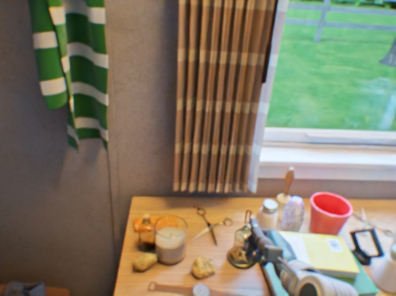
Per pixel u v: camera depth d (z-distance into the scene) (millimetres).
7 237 1076
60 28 693
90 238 1106
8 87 856
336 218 860
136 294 721
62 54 715
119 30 813
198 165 915
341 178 1059
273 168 1021
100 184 1012
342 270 750
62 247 1114
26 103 878
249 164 907
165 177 1019
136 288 734
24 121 901
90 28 738
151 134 948
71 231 1086
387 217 1028
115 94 886
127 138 948
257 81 804
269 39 720
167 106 913
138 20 805
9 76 843
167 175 1016
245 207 1018
